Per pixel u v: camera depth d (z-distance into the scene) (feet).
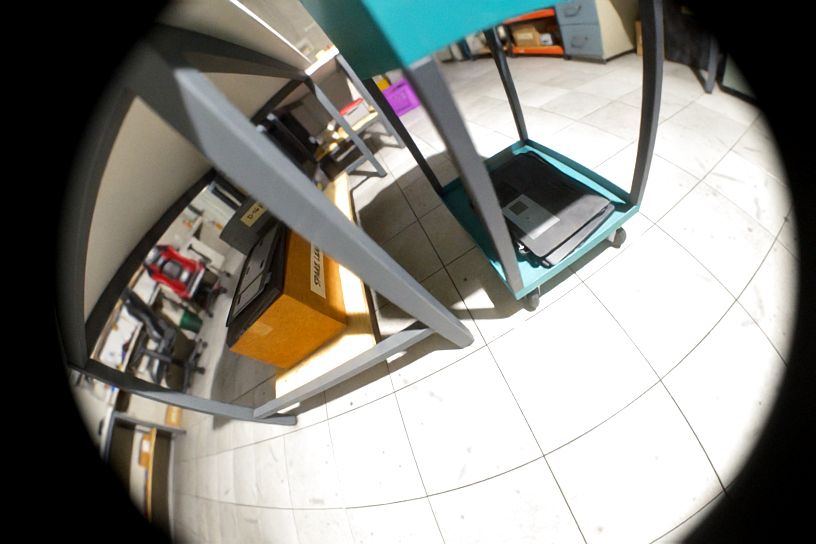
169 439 4.109
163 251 5.829
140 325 4.515
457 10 0.362
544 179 1.751
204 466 2.803
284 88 2.667
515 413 1.441
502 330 1.830
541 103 3.312
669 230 1.407
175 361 4.608
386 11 0.335
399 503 1.383
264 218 2.241
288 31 7.358
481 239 1.926
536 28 4.072
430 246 2.747
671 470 0.685
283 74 1.502
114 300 1.054
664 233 1.427
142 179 0.855
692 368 0.916
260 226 2.281
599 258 1.681
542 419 1.327
